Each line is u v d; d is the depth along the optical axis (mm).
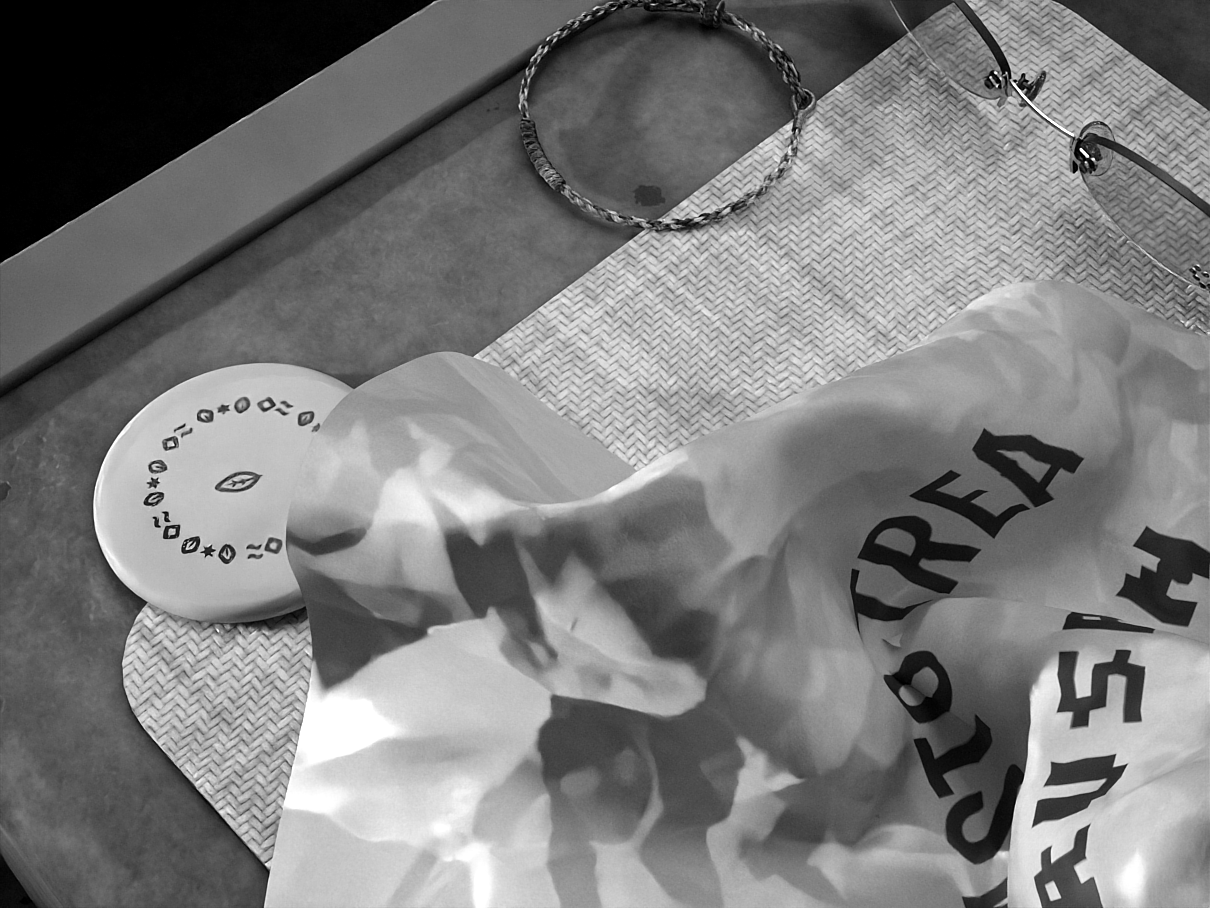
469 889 378
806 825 386
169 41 1503
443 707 392
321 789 391
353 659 393
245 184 462
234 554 412
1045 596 412
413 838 385
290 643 410
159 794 397
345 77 477
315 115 472
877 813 389
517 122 475
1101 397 406
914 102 474
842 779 376
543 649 369
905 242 456
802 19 489
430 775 391
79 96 1479
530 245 458
